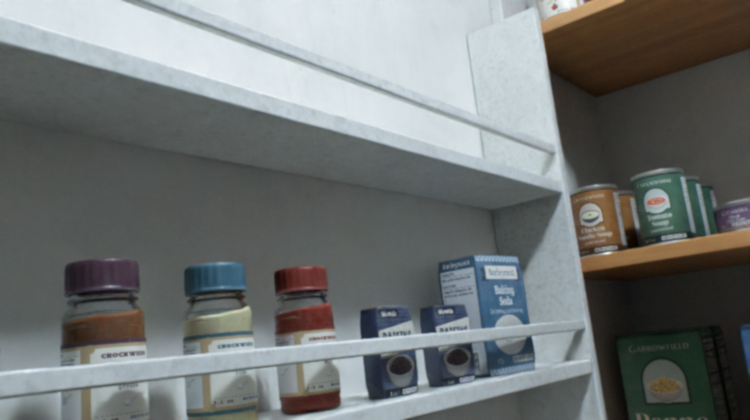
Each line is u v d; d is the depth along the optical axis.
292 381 0.471
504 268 0.712
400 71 0.801
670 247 0.838
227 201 0.553
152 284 0.483
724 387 0.977
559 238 0.838
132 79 0.384
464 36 0.951
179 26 0.553
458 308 0.626
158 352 0.476
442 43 0.896
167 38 0.540
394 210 0.732
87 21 0.487
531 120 0.877
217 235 0.538
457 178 0.703
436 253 0.779
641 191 0.902
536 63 0.879
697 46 1.084
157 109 0.431
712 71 1.154
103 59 0.370
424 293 0.744
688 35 1.037
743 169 1.110
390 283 0.700
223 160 0.554
